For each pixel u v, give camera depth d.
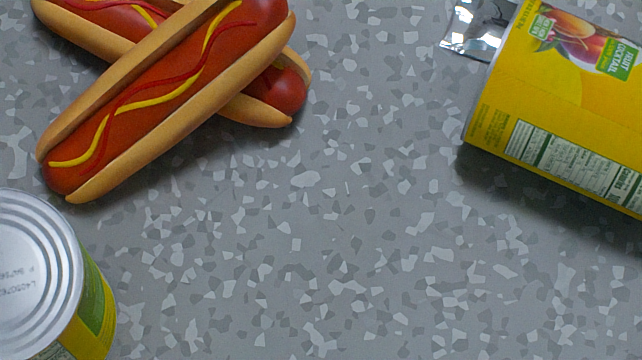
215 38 0.643
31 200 0.587
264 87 0.677
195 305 0.678
